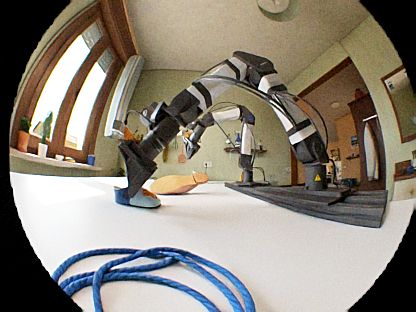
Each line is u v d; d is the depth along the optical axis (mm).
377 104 464
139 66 1192
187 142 730
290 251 95
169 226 172
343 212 114
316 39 891
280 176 1921
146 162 279
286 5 581
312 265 59
